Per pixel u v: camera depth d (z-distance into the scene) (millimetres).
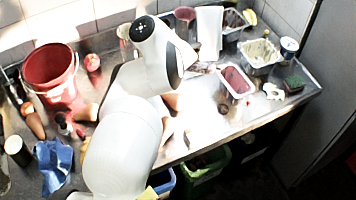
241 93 1197
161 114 1149
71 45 1225
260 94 1235
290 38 1310
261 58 1361
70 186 949
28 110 1072
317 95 1285
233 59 1350
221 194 1884
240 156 1543
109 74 1257
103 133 409
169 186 1387
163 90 672
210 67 944
